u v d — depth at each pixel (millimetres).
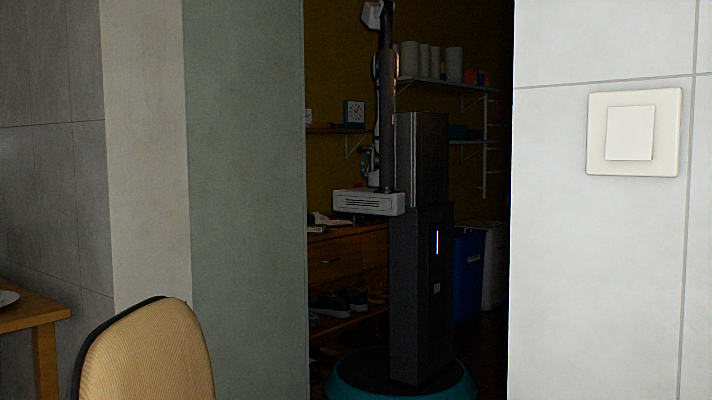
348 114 2853
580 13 541
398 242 1963
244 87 1555
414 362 1965
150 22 1268
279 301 1702
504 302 3925
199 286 1479
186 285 1380
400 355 1998
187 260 1378
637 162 510
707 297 489
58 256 1426
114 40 1207
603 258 545
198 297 1479
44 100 1407
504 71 4494
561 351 580
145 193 1283
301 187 1746
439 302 2074
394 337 2007
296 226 1739
